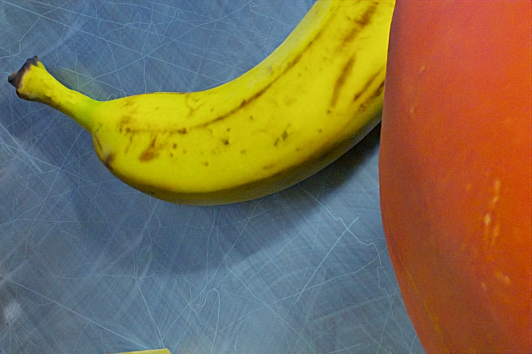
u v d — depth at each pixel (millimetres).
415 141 257
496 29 244
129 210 487
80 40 499
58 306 496
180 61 483
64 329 495
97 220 492
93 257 492
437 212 250
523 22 240
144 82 488
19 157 506
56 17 504
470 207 242
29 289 501
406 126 261
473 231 241
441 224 249
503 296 237
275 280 464
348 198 456
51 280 498
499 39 243
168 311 479
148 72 488
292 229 463
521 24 240
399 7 277
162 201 482
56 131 501
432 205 251
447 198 247
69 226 496
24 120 506
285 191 465
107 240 490
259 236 467
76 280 494
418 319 269
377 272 450
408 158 259
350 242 455
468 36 249
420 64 260
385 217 275
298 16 467
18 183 506
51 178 500
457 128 246
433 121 252
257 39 472
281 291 463
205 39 480
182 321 477
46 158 502
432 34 259
